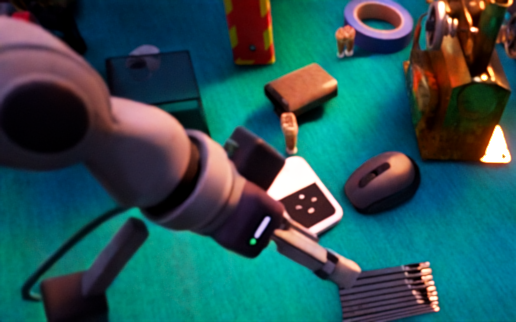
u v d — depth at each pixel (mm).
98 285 210
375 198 482
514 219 538
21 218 407
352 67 641
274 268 432
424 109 559
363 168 494
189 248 425
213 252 428
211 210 205
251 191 220
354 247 466
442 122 544
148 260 409
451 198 535
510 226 530
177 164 188
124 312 379
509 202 552
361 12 707
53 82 139
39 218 410
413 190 514
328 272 279
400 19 706
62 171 443
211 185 201
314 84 548
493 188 561
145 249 415
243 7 536
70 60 145
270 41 581
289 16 680
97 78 154
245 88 568
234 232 217
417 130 580
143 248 415
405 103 620
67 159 153
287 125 493
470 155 576
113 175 169
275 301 413
